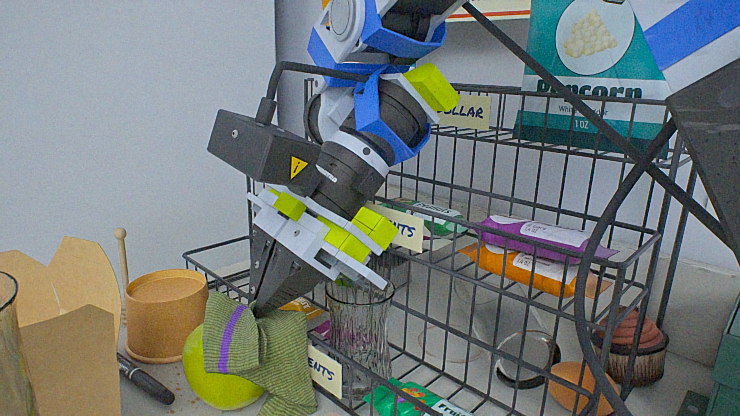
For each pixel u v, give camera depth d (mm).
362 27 357
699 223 464
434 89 373
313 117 465
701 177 169
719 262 458
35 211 537
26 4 489
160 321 435
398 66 421
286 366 372
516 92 423
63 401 279
